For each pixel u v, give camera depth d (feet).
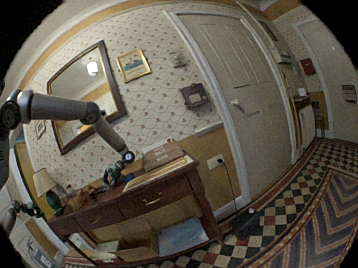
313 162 2.943
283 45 2.674
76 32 1.213
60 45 1.157
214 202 3.188
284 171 3.729
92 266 2.235
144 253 2.072
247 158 3.147
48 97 0.568
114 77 2.072
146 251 2.064
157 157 2.140
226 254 2.128
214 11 1.899
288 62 2.631
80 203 1.615
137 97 2.292
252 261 1.599
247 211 2.439
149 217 2.890
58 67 1.472
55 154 2.027
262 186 3.543
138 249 1.903
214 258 2.151
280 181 3.438
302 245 1.096
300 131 3.624
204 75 2.386
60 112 0.753
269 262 1.325
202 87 2.361
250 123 2.945
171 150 2.171
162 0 1.527
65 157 2.130
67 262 2.028
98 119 1.283
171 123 2.549
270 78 2.819
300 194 2.379
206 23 2.075
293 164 3.719
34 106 0.423
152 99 2.366
